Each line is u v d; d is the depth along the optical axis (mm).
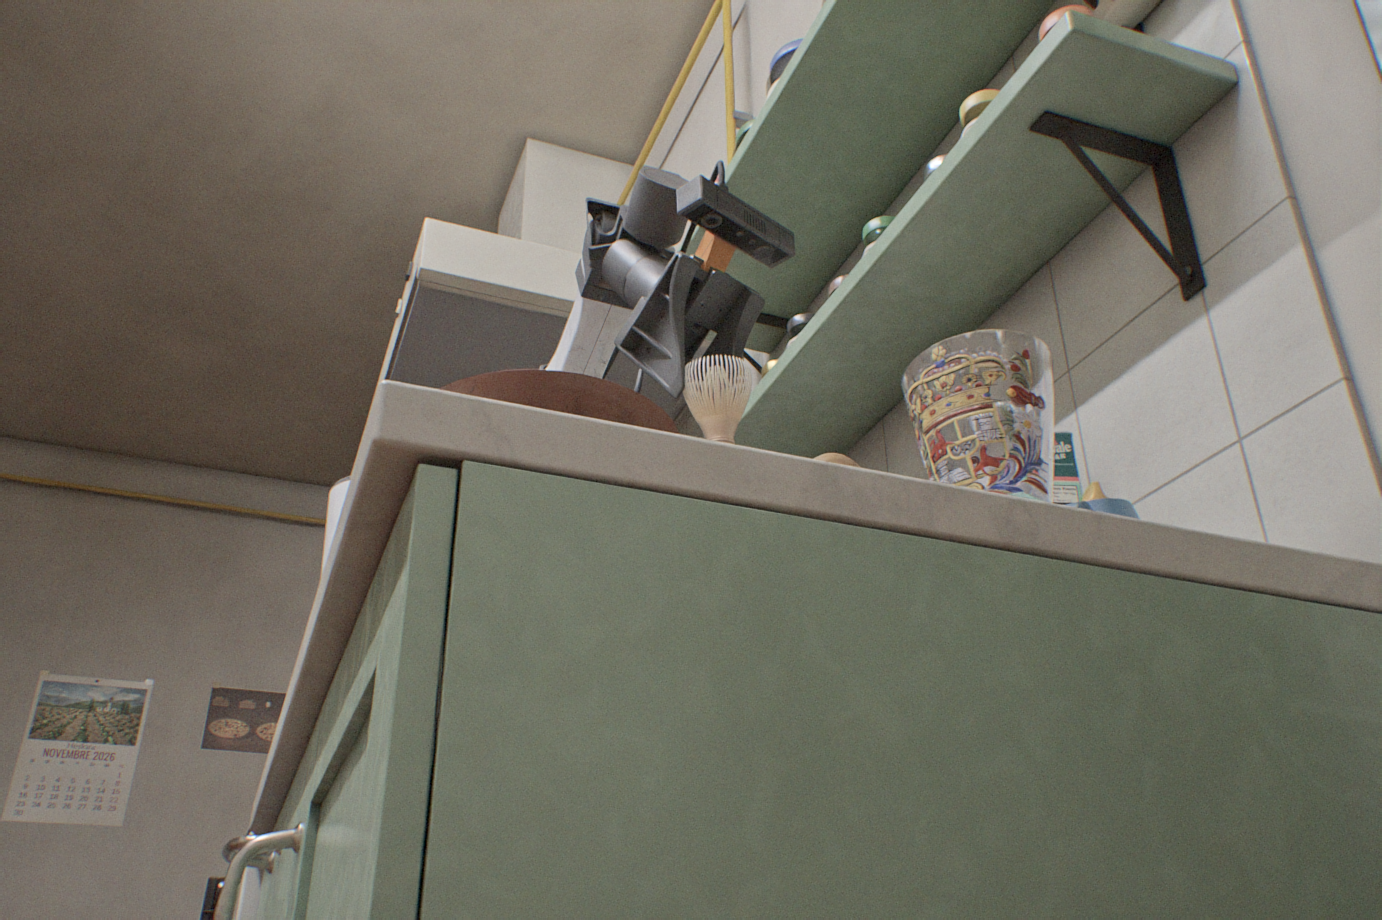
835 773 517
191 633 3674
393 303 3100
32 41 2351
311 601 3847
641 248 1098
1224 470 847
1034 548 615
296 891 772
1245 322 852
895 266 1090
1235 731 608
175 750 3515
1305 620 660
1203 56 896
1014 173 981
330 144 2586
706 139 2162
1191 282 904
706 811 489
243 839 1005
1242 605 648
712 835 485
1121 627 612
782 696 524
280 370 3389
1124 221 995
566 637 500
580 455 542
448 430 524
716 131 2113
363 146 2591
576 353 1237
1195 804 579
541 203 2497
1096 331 1005
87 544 3683
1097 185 995
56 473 3744
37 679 3472
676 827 481
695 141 2225
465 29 2308
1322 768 617
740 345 1050
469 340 1824
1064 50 868
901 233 1049
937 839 521
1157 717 594
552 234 2471
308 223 2819
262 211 2782
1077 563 620
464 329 1798
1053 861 537
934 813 526
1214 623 635
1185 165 938
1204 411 874
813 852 498
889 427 1318
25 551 3613
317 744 816
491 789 462
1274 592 663
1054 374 1050
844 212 1413
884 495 595
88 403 3555
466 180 2684
